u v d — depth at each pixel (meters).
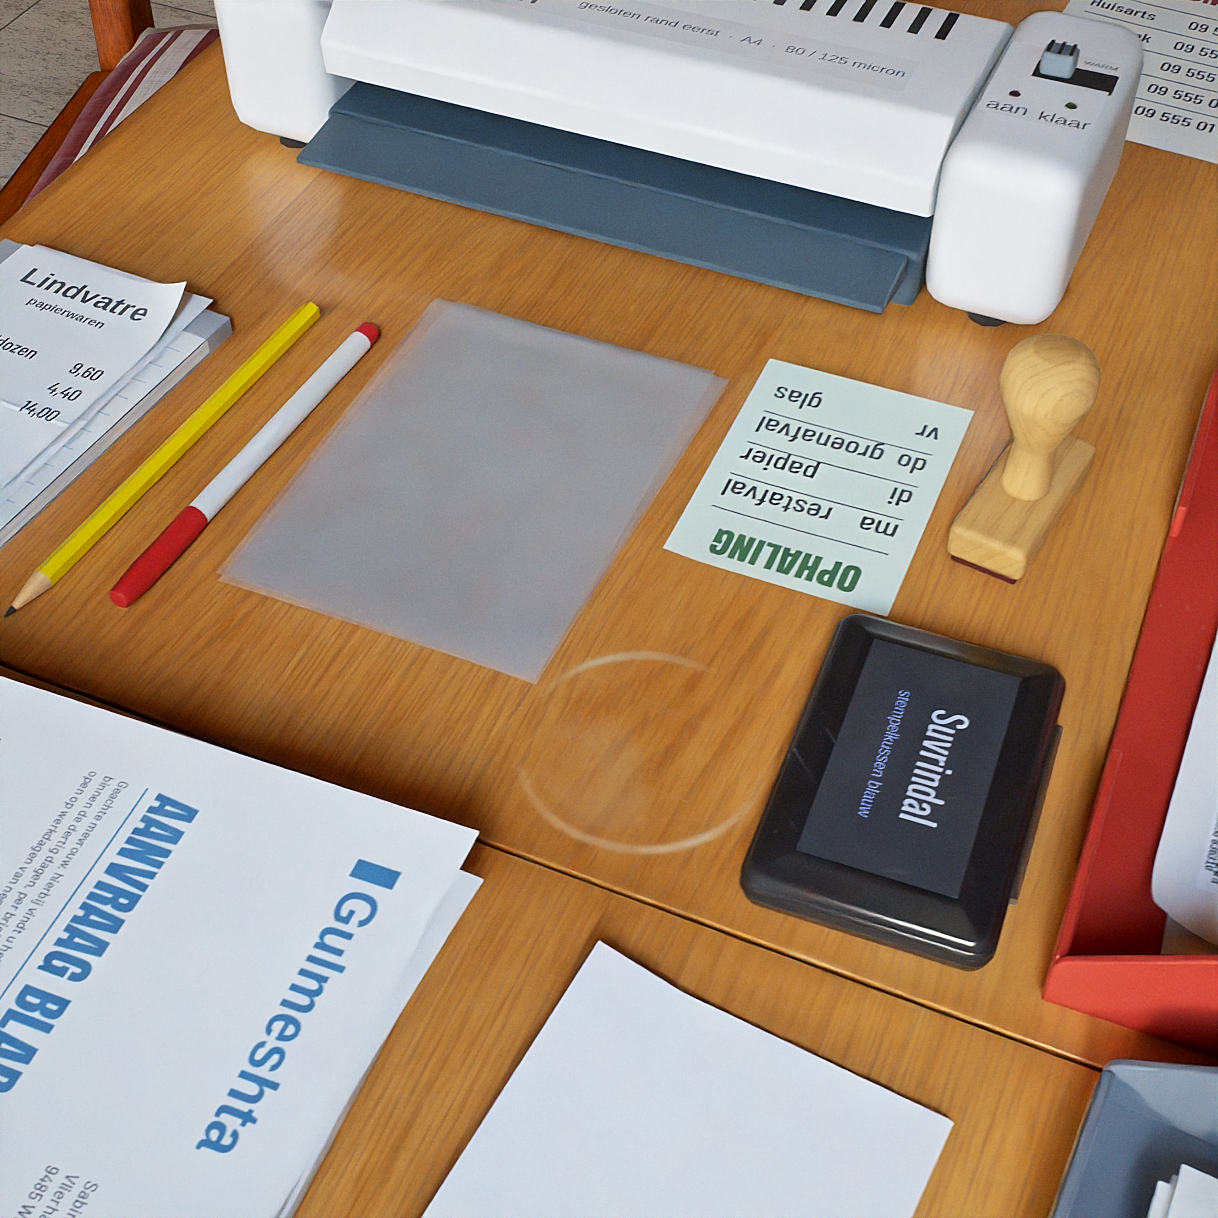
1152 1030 0.445
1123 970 0.432
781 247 0.632
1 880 0.446
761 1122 0.429
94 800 0.463
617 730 0.515
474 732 0.515
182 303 0.641
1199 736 0.503
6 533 0.566
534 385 0.622
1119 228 0.685
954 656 0.515
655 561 0.562
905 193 0.614
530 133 0.681
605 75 0.642
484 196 0.656
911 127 0.611
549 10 0.659
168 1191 0.390
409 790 0.501
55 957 0.431
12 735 0.477
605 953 0.456
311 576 0.558
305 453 0.598
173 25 2.291
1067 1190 0.402
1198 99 0.747
